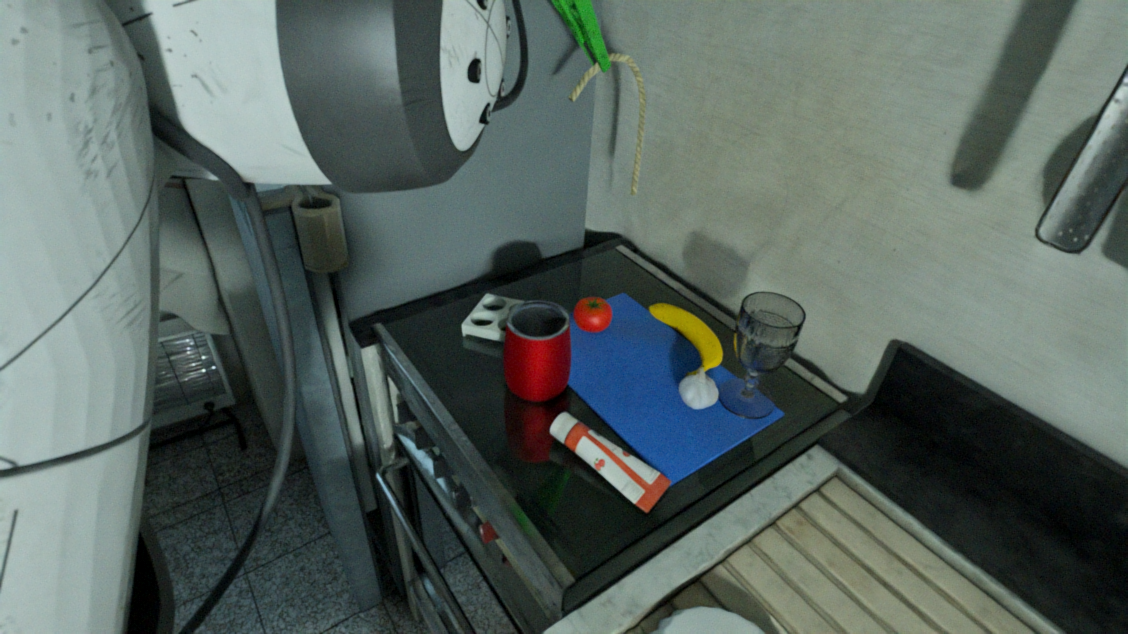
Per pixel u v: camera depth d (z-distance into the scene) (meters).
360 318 0.982
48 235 0.114
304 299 0.907
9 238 0.108
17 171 0.109
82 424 0.123
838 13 0.746
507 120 0.957
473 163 0.960
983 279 0.705
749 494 0.726
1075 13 0.568
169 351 1.629
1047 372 0.680
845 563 0.672
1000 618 0.630
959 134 0.679
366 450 1.244
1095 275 0.617
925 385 0.780
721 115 0.940
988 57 0.634
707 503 0.746
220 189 1.312
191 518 1.634
